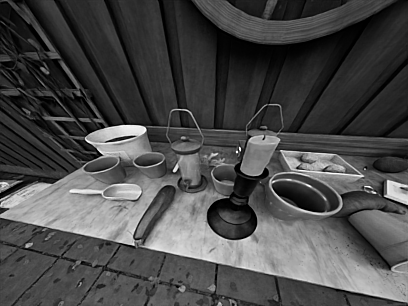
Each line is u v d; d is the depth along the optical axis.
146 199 0.397
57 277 0.785
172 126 0.673
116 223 0.333
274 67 0.434
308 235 0.302
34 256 0.879
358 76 0.404
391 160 0.462
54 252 0.898
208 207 0.370
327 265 0.254
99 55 0.480
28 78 0.603
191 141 0.310
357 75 0.402
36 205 0.383
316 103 0.480
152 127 0.670
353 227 0.317
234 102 0.528
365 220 0.280
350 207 0.310
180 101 0.580
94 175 0.394
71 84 0.597
